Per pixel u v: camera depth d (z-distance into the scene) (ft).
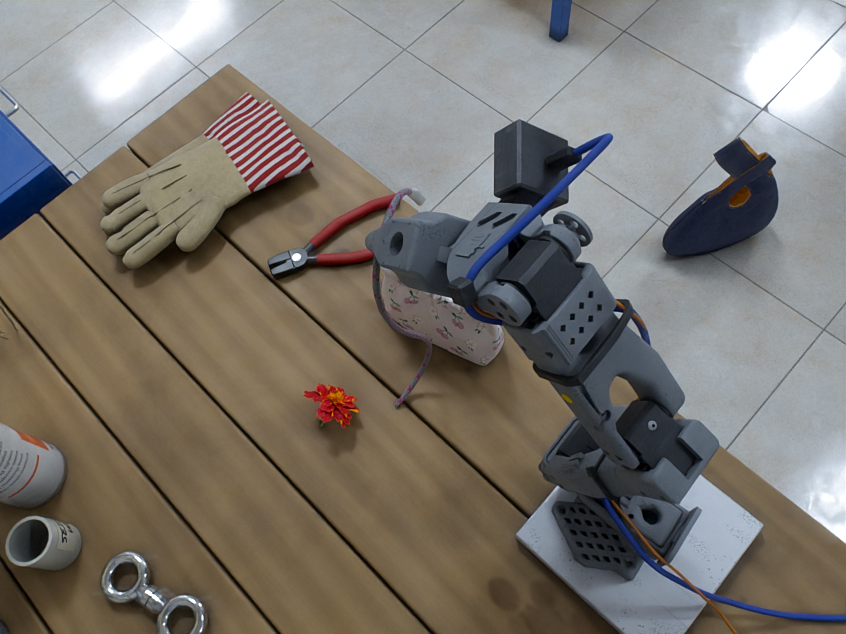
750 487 2.107
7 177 2.857
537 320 1.184
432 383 2.343
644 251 5.582
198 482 2.278
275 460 2.287
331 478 2.243
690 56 6.362
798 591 1.978
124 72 6.970
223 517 2.223
